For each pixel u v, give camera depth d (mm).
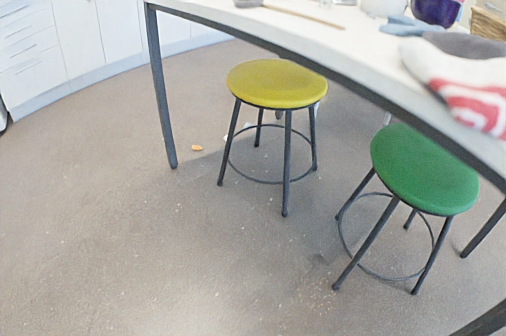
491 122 197
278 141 1378
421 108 260
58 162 1231
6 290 734
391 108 331
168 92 1692
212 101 1617
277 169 1244
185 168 1229
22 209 1009
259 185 1175
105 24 1573
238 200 1117
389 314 795
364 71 295
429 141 686
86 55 1613
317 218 1068
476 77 223
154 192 1127
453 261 920
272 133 1420
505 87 194
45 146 1318
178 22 1931
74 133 1398
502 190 244
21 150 1293
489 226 781
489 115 195
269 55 2139
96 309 764
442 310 784
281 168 1249
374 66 285
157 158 1268
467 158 272
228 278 888
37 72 1420
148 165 1235
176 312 794
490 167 250
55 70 1510
